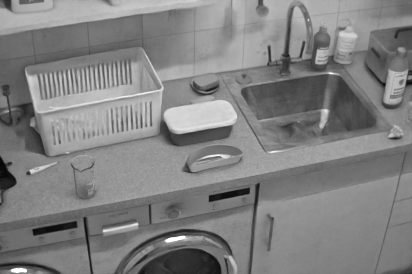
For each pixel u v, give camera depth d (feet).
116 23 8.679
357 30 9.837
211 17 9.029
